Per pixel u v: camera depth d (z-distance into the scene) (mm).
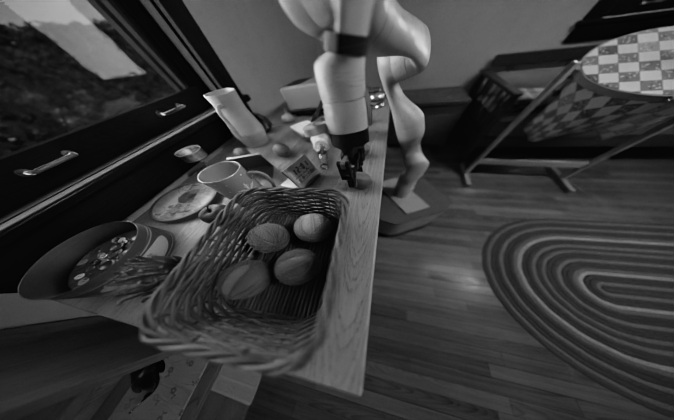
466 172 1305
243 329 194
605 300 733
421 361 673
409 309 794
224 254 268
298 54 1099
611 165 1253
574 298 750
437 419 575
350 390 190
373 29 201
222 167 366
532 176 1268
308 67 1258
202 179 334
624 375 591
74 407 210
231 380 633
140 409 399
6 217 292
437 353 684
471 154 1529
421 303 805
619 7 982
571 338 666
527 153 1452
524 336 688
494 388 606
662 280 759
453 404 593
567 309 728
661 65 598
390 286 870
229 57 638
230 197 363
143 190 441
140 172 431
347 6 143
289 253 243
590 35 1063
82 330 321
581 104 704
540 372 619
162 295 192
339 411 611
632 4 966
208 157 614
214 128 604
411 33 255
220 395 619
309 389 656
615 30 1030
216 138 617
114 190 392
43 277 284
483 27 1110
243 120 522
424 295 826
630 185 1117
